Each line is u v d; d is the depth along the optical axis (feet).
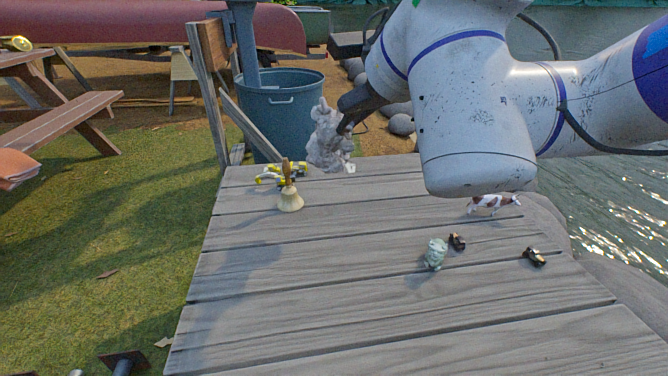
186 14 8.741
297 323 1.851
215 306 1.945
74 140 8.129
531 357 1.694
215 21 4.349
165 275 4.292
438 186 0.866
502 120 0.791
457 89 0.835
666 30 0.680
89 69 15.526
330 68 16.399
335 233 2.555
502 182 0.799
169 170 6.821
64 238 4.910
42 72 14.840
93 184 6.291
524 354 1.708
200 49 3.915
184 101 11.054
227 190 3.090
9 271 4.322
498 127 0.785
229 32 4.861
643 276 4.537
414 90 0.971
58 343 3.448
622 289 3.367
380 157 3.755
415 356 1.691
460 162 0.801
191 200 5.847
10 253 4.617
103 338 3.503
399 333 1.804
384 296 2.024
